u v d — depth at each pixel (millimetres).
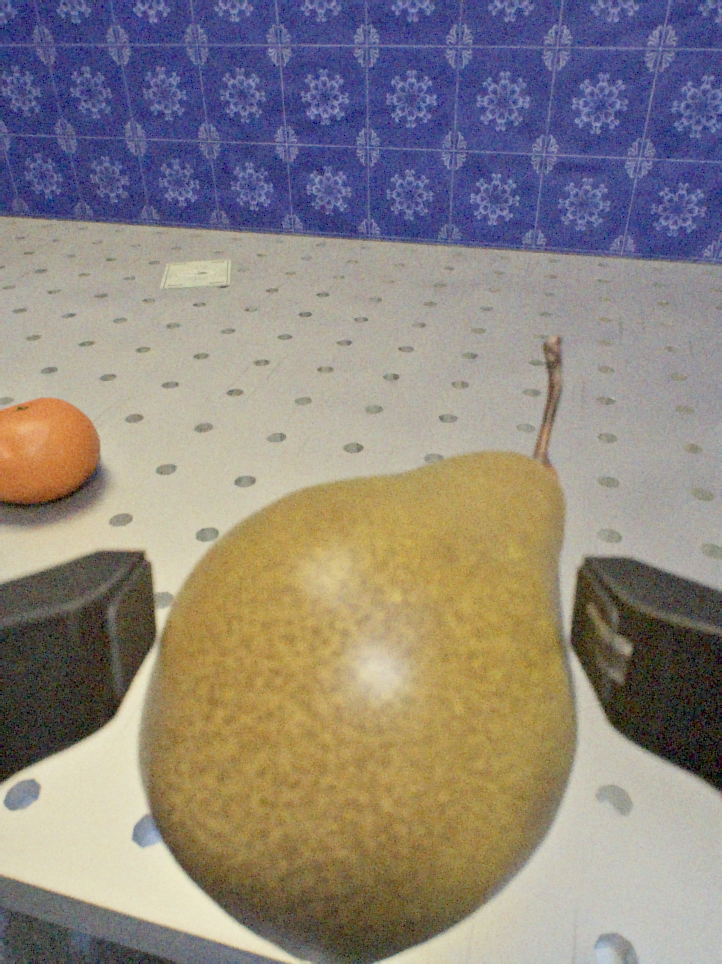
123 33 729
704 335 569
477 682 100
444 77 678
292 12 679
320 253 754
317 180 765
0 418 368
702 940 207
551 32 635
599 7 616
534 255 742
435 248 765
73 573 106
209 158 781
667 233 706
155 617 120
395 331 580
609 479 407
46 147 823
